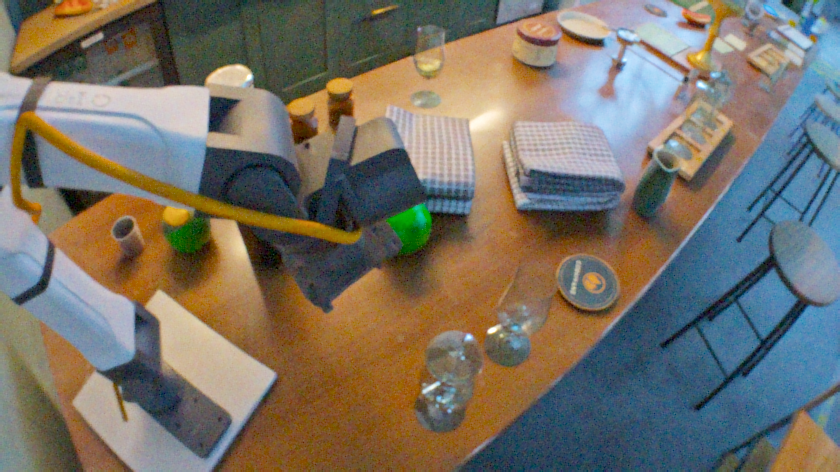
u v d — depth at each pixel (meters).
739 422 1.432
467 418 0.520
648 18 1.341
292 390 0.519
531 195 0.719
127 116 0.219
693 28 1.364
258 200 0.269
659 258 0.700
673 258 0.706
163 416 0.448
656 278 0.678
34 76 1.134
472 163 0.694
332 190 0.300
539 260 0.679
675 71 1.119
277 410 0.500
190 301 0.576
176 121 0.234
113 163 0.206
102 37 1.283
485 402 0.535
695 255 1.959
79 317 0.298
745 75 1.198
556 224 0.727
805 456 0.888
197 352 0.520
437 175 0.676
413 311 0.608
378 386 0.537
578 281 0.650
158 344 0.402
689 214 0.772
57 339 0.494
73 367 0.475
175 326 0.537
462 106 0.899
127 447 0.418
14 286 0.242
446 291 0.632
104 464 0.403
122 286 0.572
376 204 0.328
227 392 0.493
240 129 0.258
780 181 2.411
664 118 0.959
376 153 0.308
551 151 0.742
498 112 0.898
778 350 1.644
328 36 2.113
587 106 0.947
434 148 0.710
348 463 0.470
